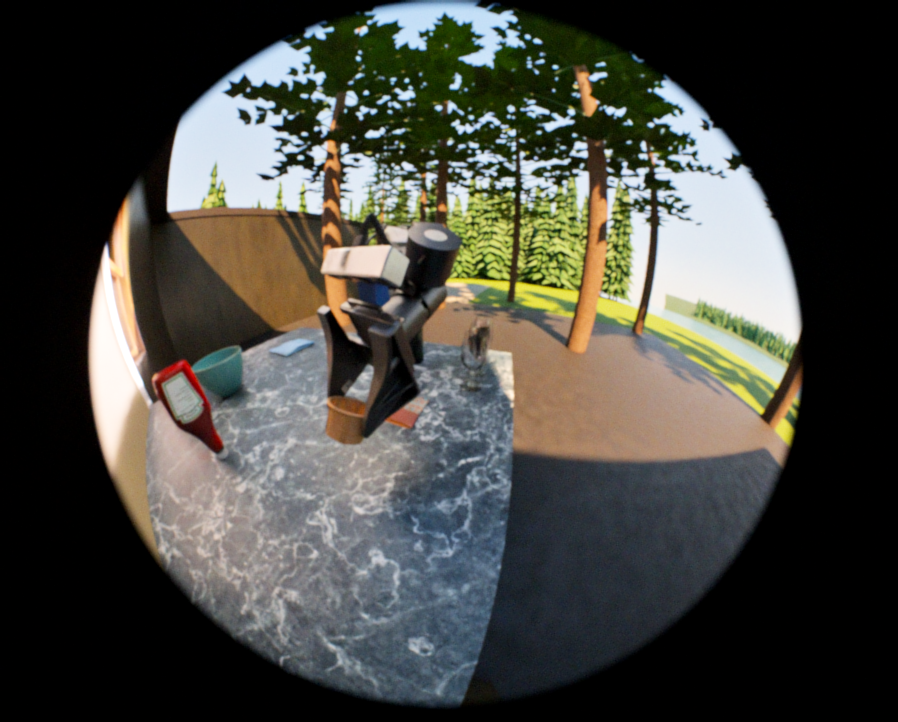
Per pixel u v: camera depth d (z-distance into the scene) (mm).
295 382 458
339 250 139
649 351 3024
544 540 614
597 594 264
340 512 184
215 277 2048
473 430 346
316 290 4984
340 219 3056
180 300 1389
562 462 1057
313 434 304
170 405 98
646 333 4635
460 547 158
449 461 282
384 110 1755
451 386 482
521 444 1245
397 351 153
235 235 2170
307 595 70
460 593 105
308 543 131
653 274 3607
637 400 1558
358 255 128
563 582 386
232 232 2072
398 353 155
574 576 395
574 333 2790
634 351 2975
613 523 576
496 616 304
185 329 1600
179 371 119
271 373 489
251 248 2674
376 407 174
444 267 179
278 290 3743
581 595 293
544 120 1913
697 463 613
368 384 477
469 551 153
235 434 247
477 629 64
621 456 984
